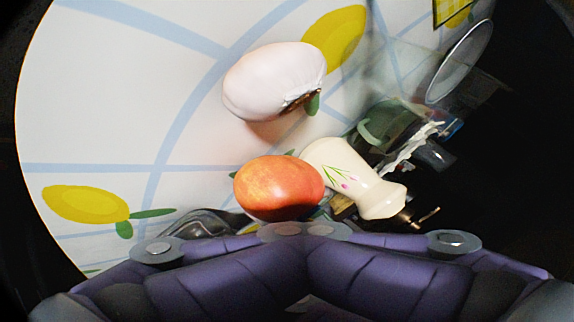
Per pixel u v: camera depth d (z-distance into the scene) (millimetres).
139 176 96
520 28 702
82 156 53
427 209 2262
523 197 2022
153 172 103
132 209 107
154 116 77
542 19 202
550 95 1090
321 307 56
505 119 2084
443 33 183
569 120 1085
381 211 195
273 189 143
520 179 2062
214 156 139
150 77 59
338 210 740
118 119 61
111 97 50
